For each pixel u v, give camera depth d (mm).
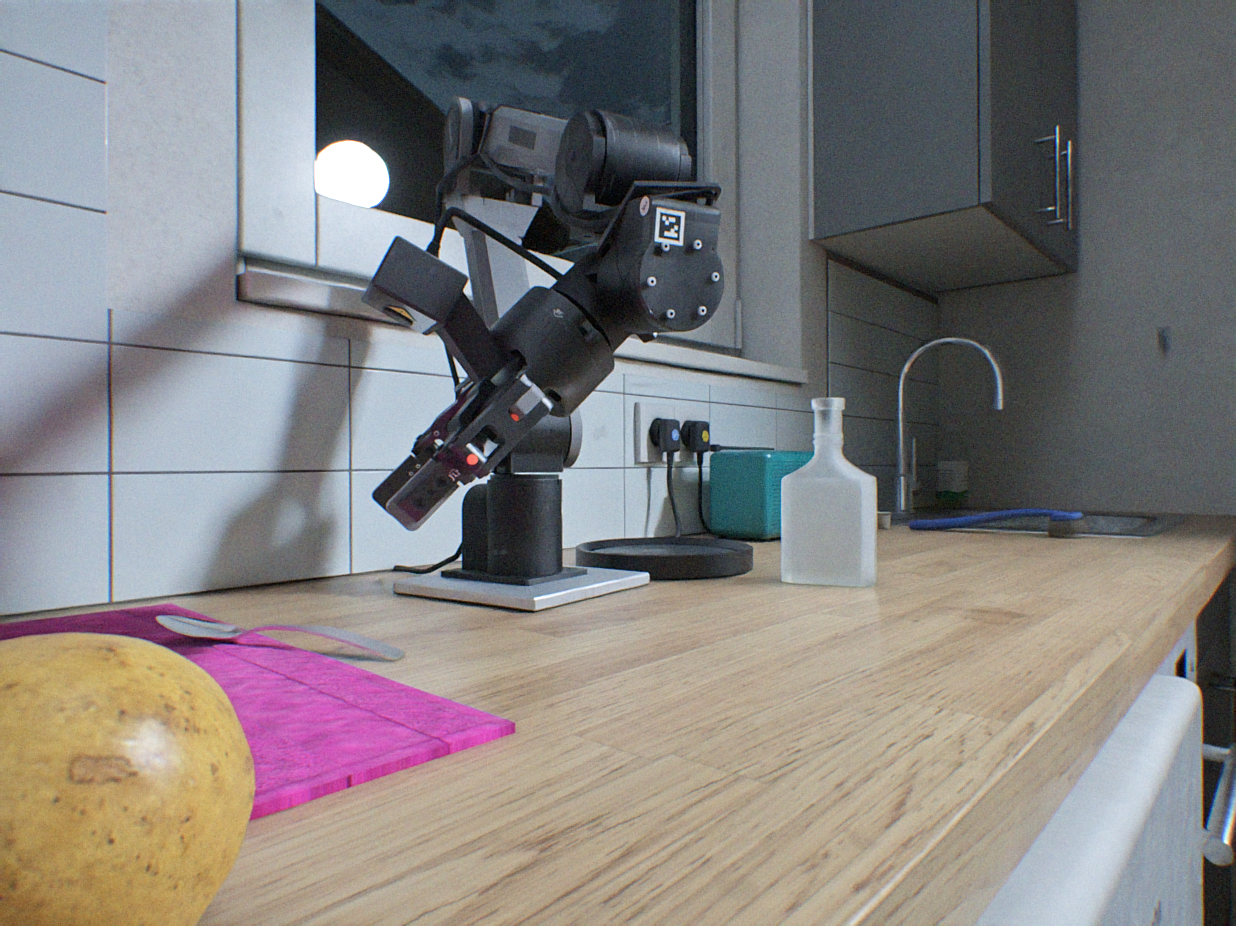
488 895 192
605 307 473
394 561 784
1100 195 1712
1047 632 487
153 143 626
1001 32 1275
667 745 294
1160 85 1639
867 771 268
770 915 183
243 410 674
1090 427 1727
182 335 637
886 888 195
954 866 230
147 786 140
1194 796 532
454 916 184
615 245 465
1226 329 1568
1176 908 458
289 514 704
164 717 149
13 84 554
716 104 1413
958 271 1680
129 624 504
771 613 551
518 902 189
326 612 563
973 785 256
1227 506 1568
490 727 303
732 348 1458
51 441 571
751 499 1054
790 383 1409
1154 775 411
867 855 211
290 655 418
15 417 555
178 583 635
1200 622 1142
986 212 1284
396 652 429
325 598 623
